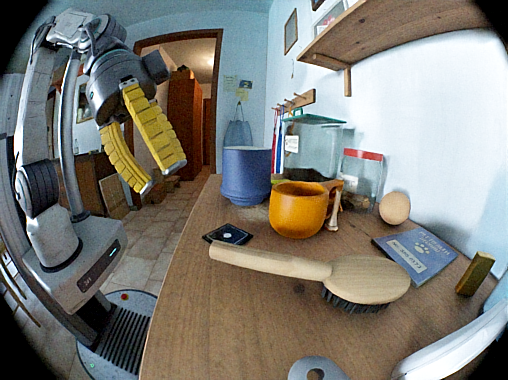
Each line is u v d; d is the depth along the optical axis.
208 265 0.160
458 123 0.127
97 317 0.259
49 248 0.102
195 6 1.053
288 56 0.924
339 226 0.248
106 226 0.301
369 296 0.085
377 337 0.068
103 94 0.090
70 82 0.169
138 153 1.900
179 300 0.109
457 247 0.131
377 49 0.256
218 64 1.489
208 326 0.091
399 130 0.283
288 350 0.074
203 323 0.092
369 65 0.321
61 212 0.158
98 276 0.195
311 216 0.194
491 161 0.066
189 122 2.958
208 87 4.437
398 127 0.284
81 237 0.226
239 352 0.072
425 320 0.059
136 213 1.731
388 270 0.103
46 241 0.098
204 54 2.487
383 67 0.276
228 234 0.213
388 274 0.099
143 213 1.759
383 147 0.343
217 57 1.457
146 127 0.115
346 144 0.498
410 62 0.191
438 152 0.187
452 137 0.148
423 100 0.196
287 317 0.104
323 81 0.580
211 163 1.827
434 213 0.200
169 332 0.077
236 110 1.669
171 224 1.606
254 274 0.153
